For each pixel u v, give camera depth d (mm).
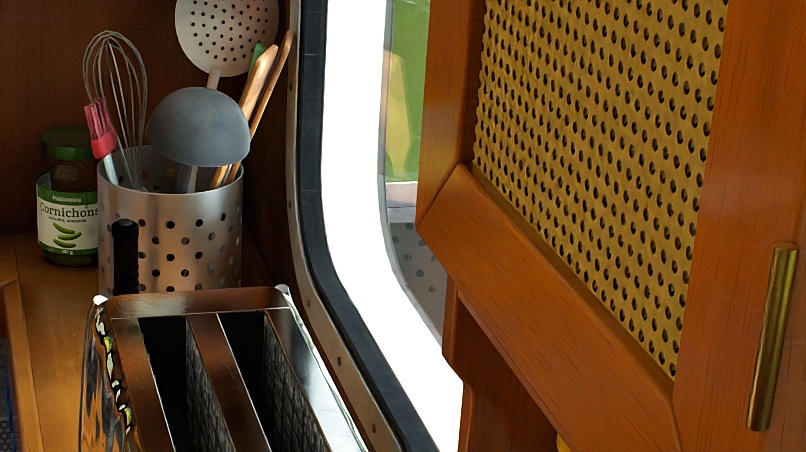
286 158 1486
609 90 496
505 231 575
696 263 428
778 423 399
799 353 392
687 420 438
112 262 1351
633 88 478
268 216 1608
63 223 1566
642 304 480
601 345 494
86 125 1649
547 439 740
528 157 568
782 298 379
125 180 1509
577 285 522
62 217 1563
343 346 1304
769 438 400
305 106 1431
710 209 419
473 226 610
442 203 647
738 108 401
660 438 456
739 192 403
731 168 406
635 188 481
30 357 1394
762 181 391
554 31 538
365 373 1249
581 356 511
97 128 1430
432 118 654
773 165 386
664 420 453
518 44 572
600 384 497
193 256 1425
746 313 403
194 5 1517
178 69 1653
